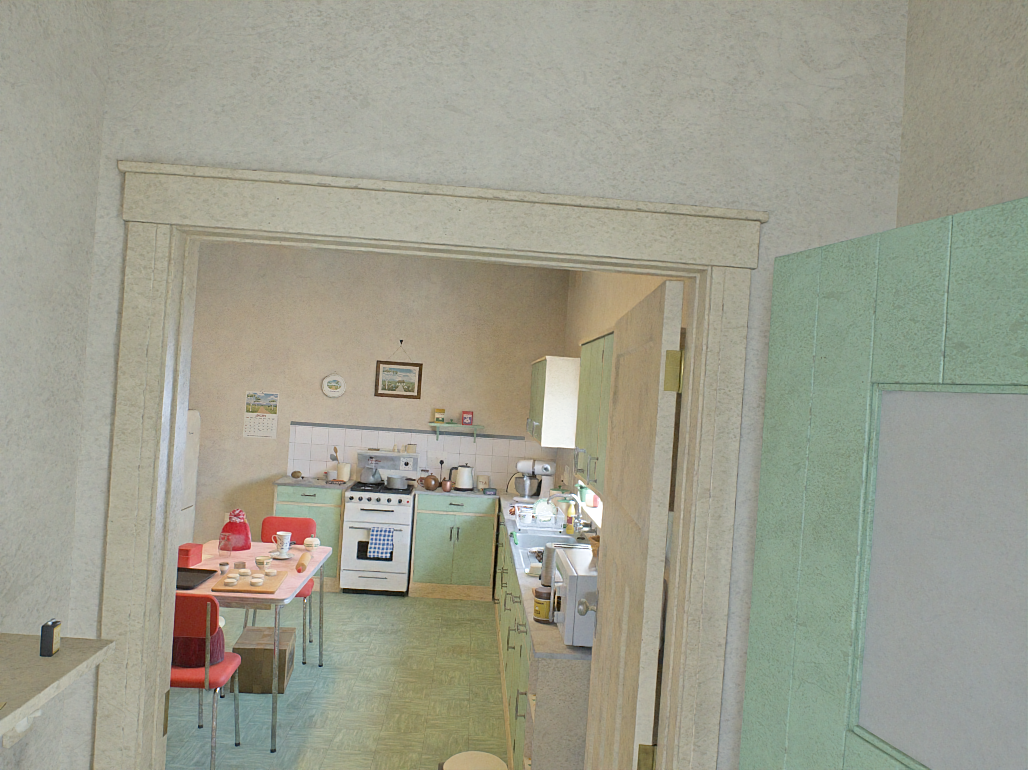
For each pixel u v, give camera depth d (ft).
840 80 4.964
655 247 4.836
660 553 5.368
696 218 4.849
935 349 3.169
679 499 5.132
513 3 4.859
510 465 23.678
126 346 4.681
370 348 23.497
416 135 4.828
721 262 4.857
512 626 13.994
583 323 19.828
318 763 12.006
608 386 9.862
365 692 14.904
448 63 4.838
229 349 23.287
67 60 4.276
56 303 4.355
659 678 9.161
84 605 4.725
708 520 4.861
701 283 5.039
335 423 23.443
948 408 3.138
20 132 3.896
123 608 4.679
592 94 4.883
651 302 6.001
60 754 4.712
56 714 4.638
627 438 7.205
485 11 4.850
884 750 3.301
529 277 23.738
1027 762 2.690
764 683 4.125
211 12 4.766
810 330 3.959
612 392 8.386
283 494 21.713
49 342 4.311
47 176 4.170
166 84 4.752
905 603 3.284
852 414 3.620
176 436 4.949
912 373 3.281
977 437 2.994
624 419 7.528
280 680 14.527
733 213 4.821
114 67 4.736
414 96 4.828
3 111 3.744
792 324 4.107
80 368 4.675
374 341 23.503
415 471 23.294
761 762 4.098
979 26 4.222
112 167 4.735
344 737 12.953
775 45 4.942
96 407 4.730
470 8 4.845
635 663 5.553
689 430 5.086
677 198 4.910
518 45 4.860
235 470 23.293
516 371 23.716
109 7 4.694
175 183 4.690
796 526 3.961
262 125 4.781
